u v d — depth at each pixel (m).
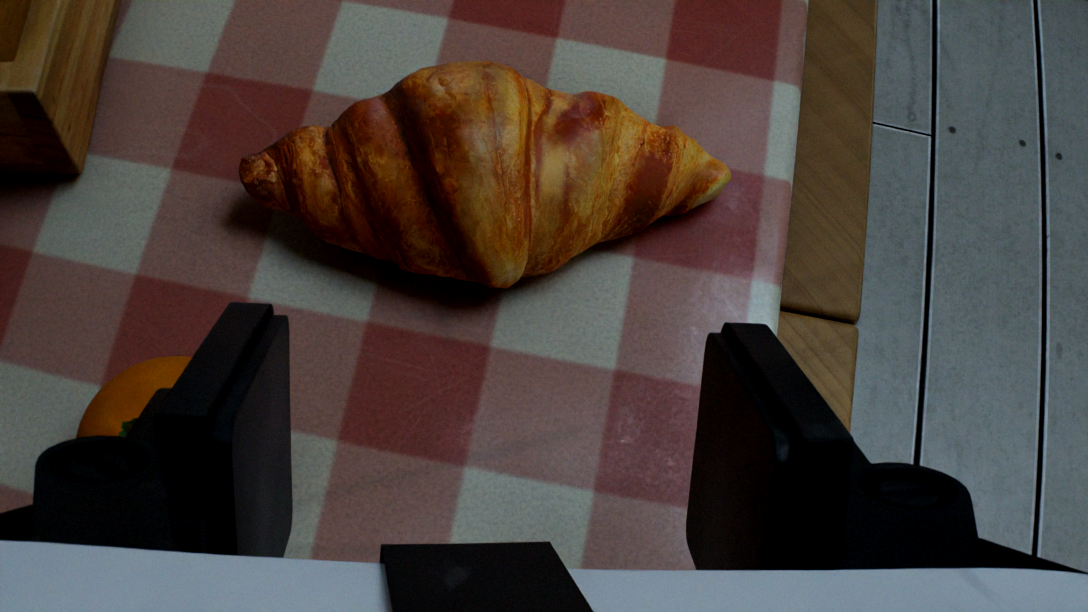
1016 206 1.234
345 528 0.302
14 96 0.290
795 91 0.369
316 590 0.068
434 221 0.308
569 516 0.309
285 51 0.359
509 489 0.310
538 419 0.319
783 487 0.112
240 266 0.329
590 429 0.319
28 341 0.314
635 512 0.310
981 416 1.132
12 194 0.332
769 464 0.114
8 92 0.288
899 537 0.096
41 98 0.293
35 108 0.296
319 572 0.071
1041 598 0.072
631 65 0.367
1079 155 1.270
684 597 0.070
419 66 0.361
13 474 0.298
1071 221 1.233
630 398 0.323
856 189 0.399
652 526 0.309
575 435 0.318
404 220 0.308
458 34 0.367
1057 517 1.095
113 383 0.269
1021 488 1.104
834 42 0.423
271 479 0.131
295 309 0.325
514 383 0.322
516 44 0.367
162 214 0.334
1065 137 1.278
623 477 0.314
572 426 0.319
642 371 0.327
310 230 0.335
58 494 0.091
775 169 0.356
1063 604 0.071
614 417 0.321
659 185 0.325
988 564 0.102
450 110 0.306
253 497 0.119
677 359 0.329
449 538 0.304
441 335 0.326
